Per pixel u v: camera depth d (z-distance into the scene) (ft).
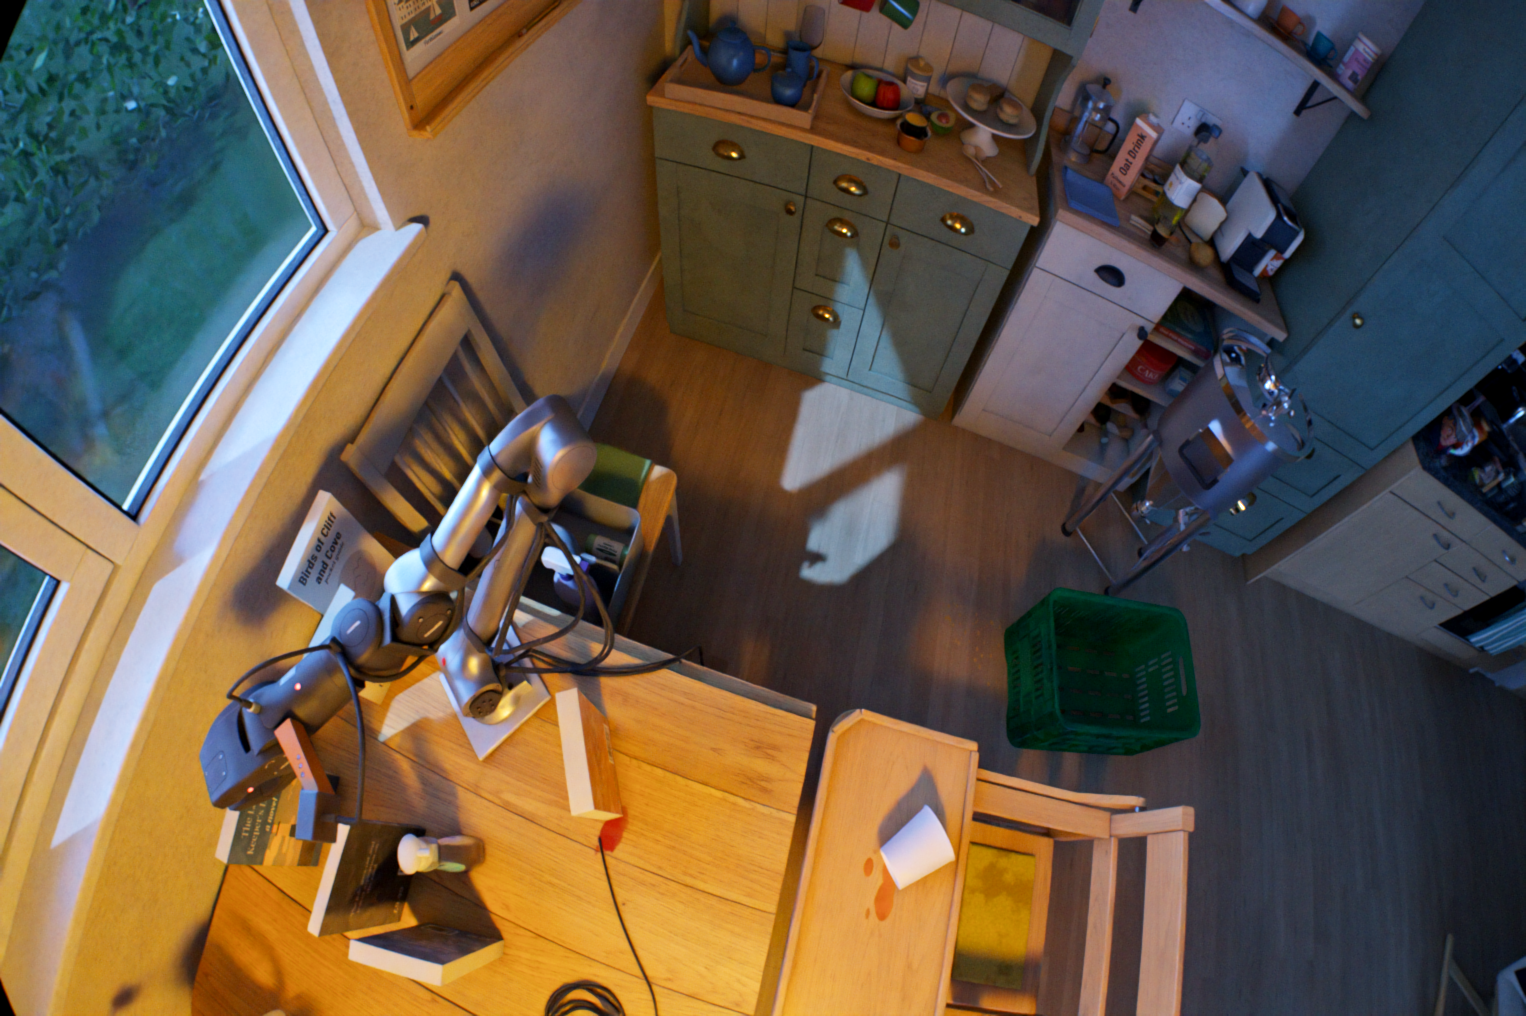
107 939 1.266
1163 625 5.224
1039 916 3.009
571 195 4.434
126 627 1.535
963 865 2.528
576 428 1.821
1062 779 5.190
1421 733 5.920
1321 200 3.897
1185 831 2.244
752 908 2.374
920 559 6.008
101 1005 1.176
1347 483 4.890
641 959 2.212
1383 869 4.988
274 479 2.164
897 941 2.384
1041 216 4.740
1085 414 5.899
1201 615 6.216
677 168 4.881
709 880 2.401
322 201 2.262
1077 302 4.854
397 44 2.105
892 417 6.749
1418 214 2.786
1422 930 4.630
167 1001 1.549
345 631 1.566
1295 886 4.862
